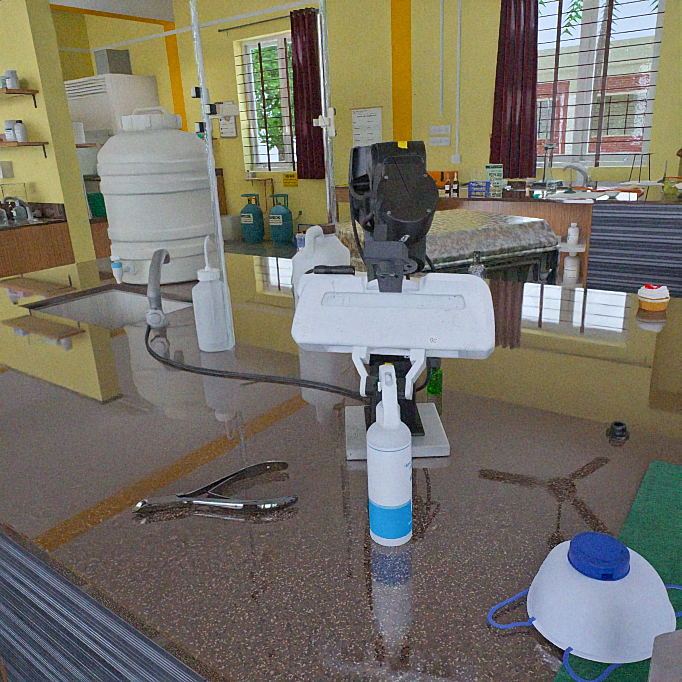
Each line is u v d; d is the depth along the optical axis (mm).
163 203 1756
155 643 559
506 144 6015
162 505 685
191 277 1852
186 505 697
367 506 678
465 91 6232
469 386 988
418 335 569
